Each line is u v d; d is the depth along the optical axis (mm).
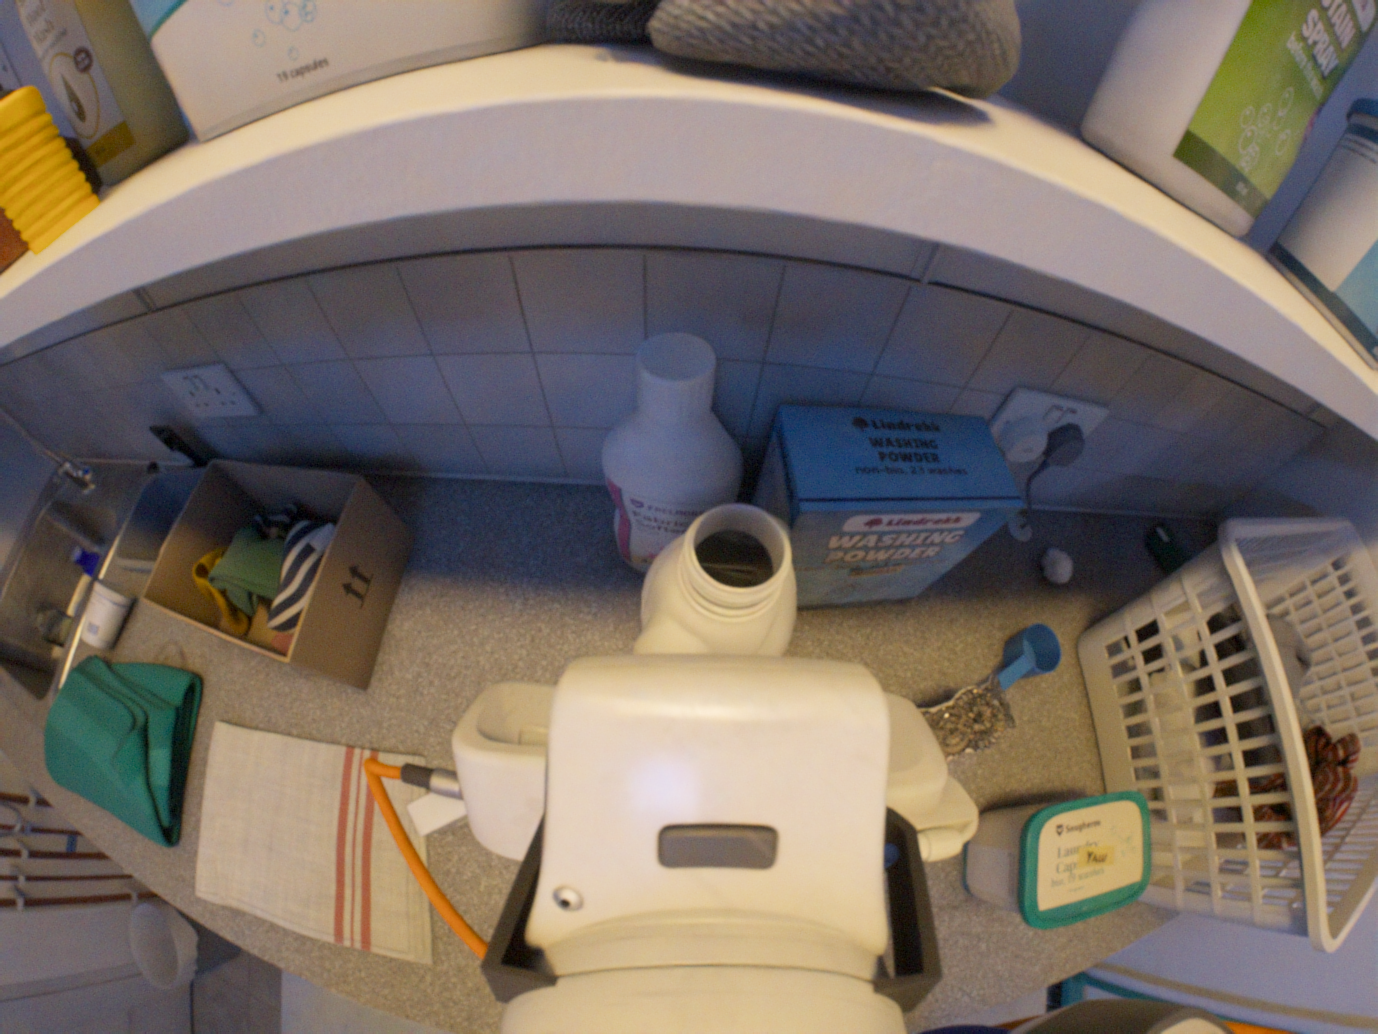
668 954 55
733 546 269
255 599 332
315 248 269
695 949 56
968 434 336
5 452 343
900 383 391
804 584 402
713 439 315
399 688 395
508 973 52
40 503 425
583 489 538
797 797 69
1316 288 92
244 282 280
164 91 86
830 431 325
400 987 232
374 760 141
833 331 348
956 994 251
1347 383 58
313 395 404
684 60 67
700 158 54
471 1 72
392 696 390
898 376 384
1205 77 55
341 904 262
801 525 304
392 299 314
